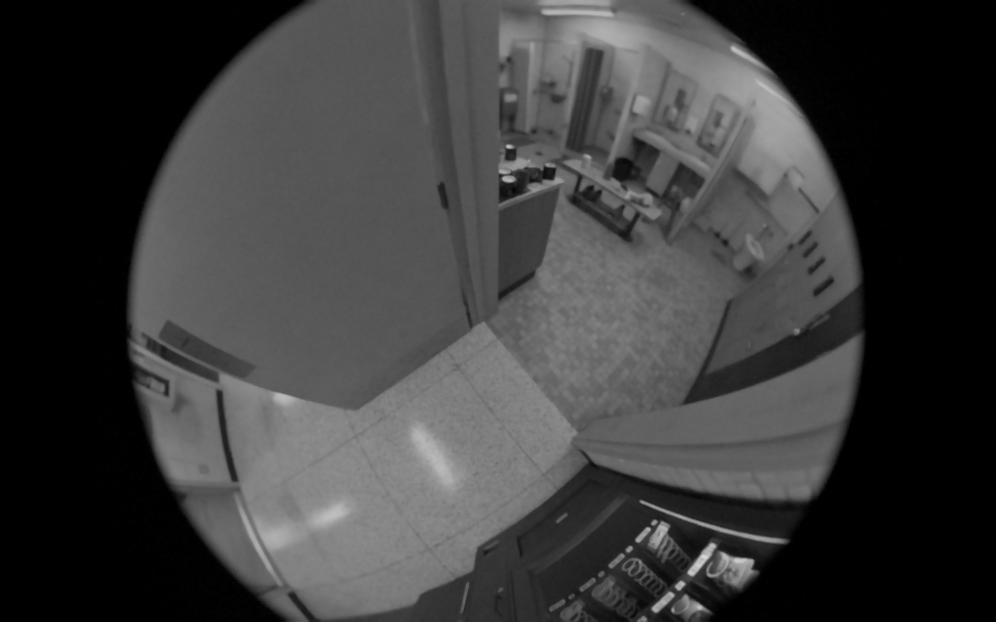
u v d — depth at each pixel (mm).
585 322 1633
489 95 456
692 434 392
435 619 407
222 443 895
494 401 1372
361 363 993
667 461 428
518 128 3529
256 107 140
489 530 973
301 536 764
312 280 532
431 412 1332
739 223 1931
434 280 938
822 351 279
